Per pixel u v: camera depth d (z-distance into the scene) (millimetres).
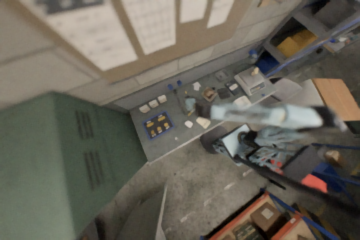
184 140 878
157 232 743
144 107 854
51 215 282
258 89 1031
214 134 1484
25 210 282
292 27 1065
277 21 811
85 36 303
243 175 1582
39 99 398
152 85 777
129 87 666
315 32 714
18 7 200
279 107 314
